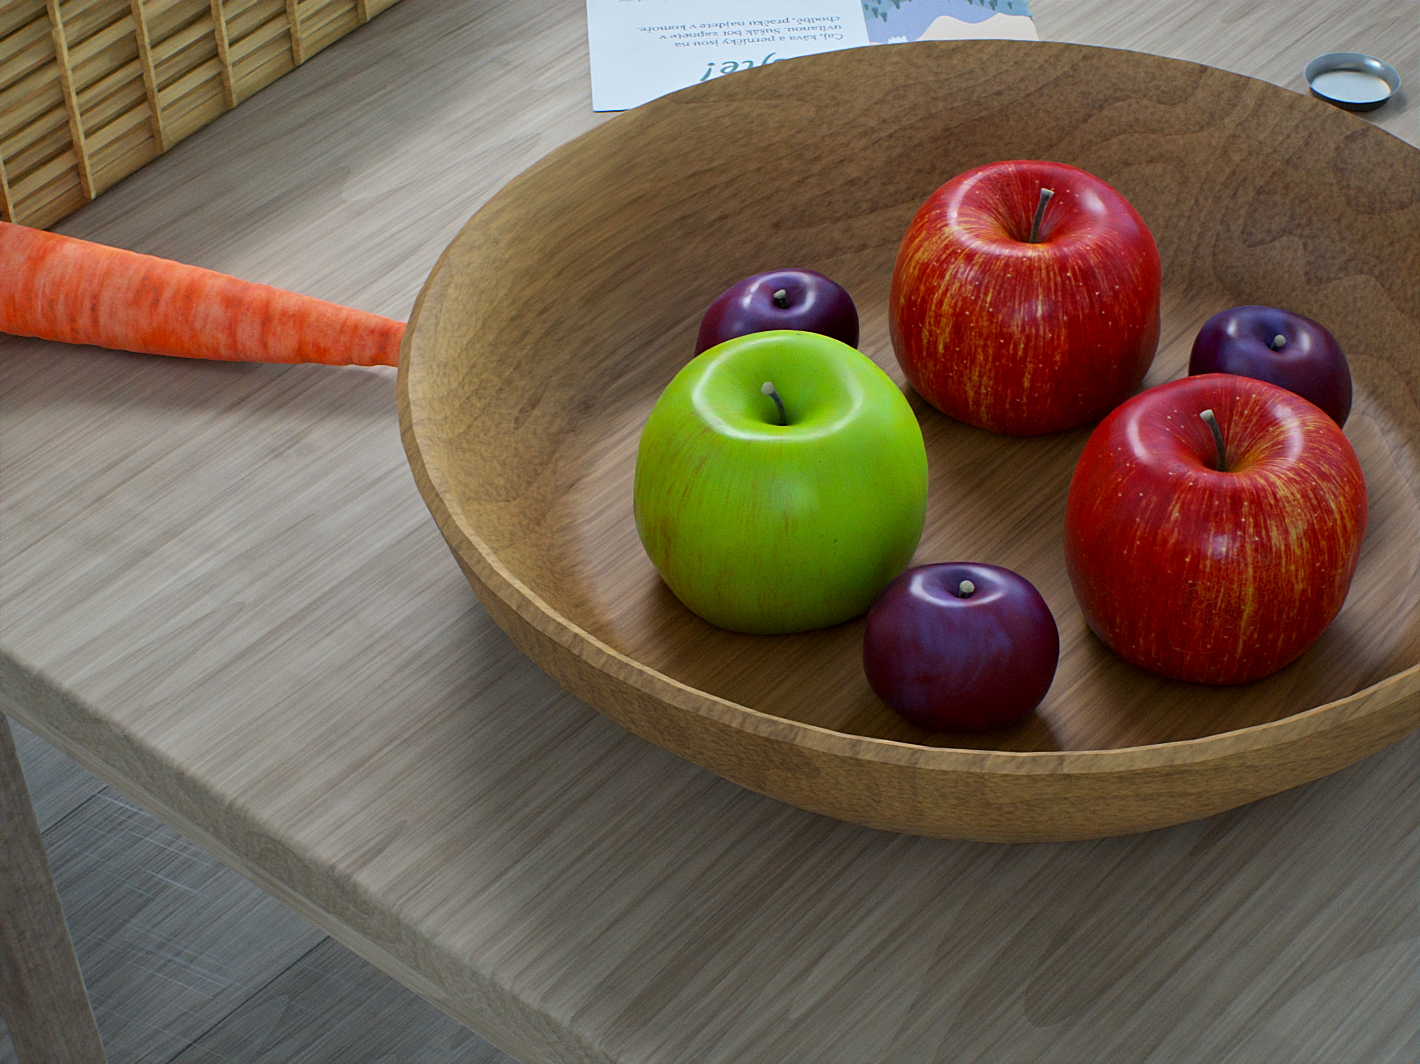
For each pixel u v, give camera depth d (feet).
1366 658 2.419
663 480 2.393
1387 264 2.679
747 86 2.776
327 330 2.759
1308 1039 2.165
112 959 5.456
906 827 2.243
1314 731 2.106
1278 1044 2.163
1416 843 2.306
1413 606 2.458
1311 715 2.109
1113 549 2.326
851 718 2.392
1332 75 3.136
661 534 2.418
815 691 2.417
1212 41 3.197
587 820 2.364
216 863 5.630
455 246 2.580
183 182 3.066
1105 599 2.362
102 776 3.061
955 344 2.560
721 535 2.369
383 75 3.205
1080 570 2.378
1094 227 2.556
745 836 2.344
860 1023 2.197
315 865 2.347
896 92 2.817
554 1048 2.244
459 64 3.215
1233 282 2.778
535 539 2.523
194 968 5.433
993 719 2.325
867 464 2.356
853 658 2.444
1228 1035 2.172
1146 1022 2.185
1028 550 2.536
